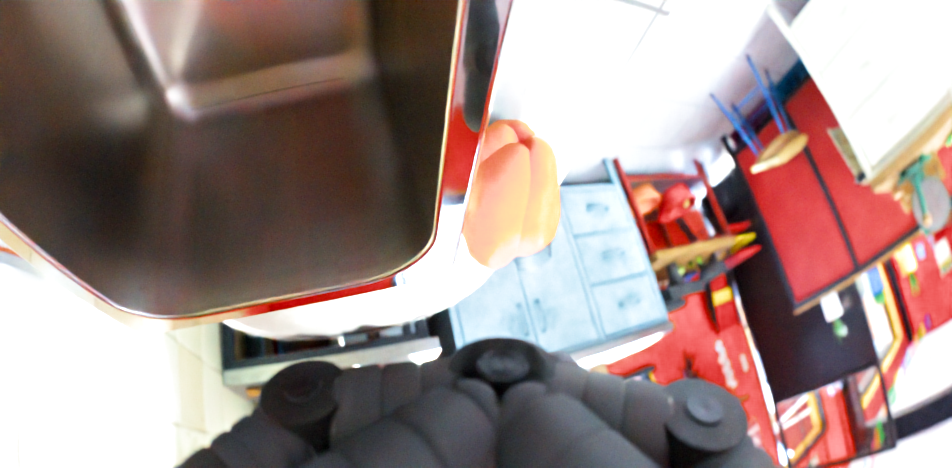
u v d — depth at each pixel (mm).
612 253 1789
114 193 121
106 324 412
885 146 884
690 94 1765
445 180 116
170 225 151
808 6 1086
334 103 187
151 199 145
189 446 633
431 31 88
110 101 115
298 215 167
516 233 235
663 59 1512
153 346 558
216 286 151
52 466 234
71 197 94
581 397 59
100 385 372
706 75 1655
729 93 1820
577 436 50
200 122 171
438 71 91
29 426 213
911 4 629
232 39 152
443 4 76
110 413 383
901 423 2015
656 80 1625
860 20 873
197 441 679
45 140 79
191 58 150
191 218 157
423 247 154
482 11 70
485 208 223
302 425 54
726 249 2202
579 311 1657
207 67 158
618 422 55
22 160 68
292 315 770
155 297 138
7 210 62
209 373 834
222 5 136
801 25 1141
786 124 1588
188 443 631
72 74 89
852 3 884
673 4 199
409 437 51
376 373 65
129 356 467
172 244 150
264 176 170
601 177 2286
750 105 1964
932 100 647
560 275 1703
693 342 2435
